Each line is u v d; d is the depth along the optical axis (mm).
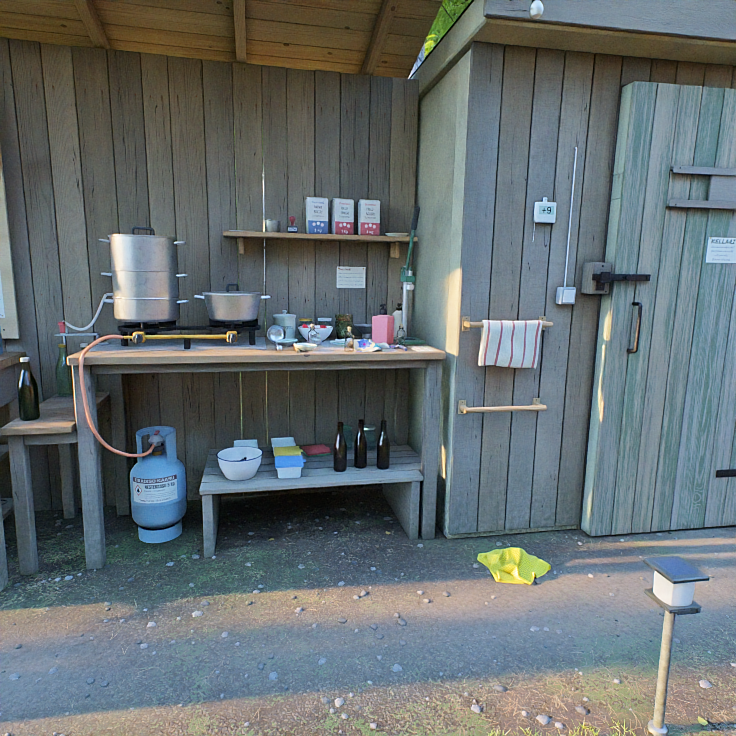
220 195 2589
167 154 2515
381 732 1436
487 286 2278
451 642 1786
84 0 2137
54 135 2414
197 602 1979
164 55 2445
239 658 1698
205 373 2716
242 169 2589
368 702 1534
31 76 2361
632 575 2209
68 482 2589
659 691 1437
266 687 1584
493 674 1649
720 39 2105
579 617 1931
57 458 2647
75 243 2502
